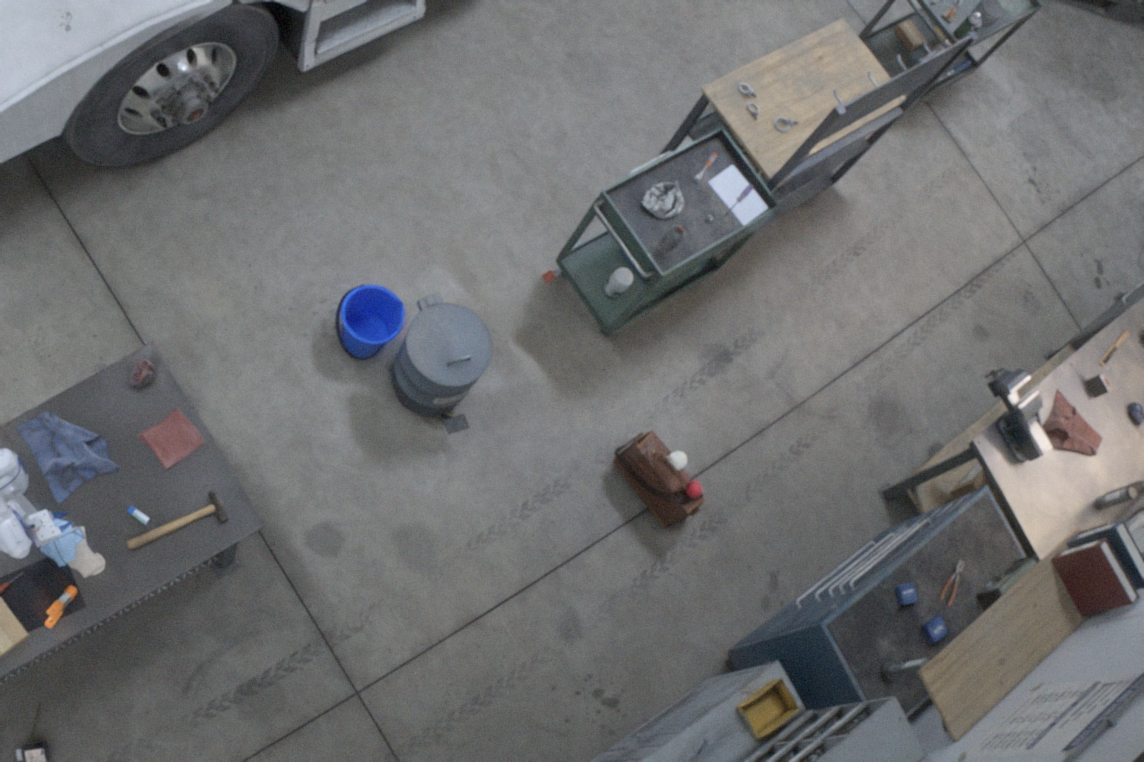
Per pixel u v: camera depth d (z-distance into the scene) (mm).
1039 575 3712
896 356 5408
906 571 4164
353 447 5303
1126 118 5761
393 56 5733
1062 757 2853
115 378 4469
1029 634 3666
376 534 5221
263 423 5326
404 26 5461
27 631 4271
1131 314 4517
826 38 4816
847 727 3785
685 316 5441
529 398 5352
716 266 5315
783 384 5372
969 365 5403
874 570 4346
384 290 5178
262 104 5668
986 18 4893
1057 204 5622
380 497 5256
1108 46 5872
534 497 5255
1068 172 5669
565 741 5027
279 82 5696
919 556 4176
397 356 5197
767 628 4809
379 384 5364
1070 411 4410
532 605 5153
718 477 5274
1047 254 5551
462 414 5169
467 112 5665
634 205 4692
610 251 5341
